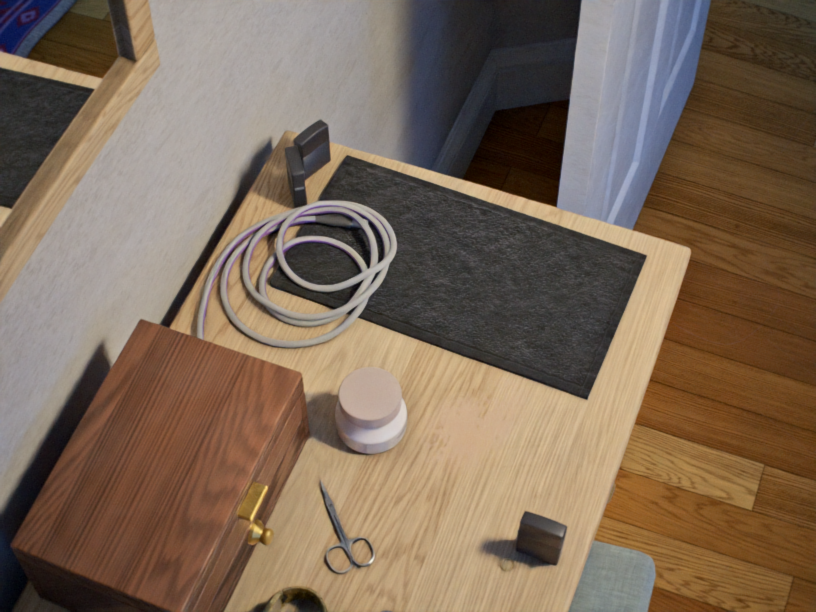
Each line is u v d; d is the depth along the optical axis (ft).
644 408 6.921
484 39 7.466
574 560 3.774
